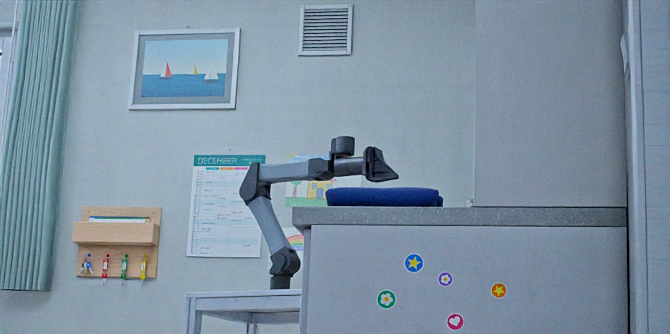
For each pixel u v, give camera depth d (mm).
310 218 2265
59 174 4811
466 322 2163
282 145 4716
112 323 4645
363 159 3465
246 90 4803
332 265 2234
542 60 2267
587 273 2148
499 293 2166
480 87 2275
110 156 4830
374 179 3456
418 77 4693
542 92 2251
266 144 4728
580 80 2244
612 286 2135
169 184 4755
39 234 4720
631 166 2103
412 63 4712
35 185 4782
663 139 1834
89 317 4667
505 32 2295
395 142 4639
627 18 2172
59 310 4696
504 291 2166
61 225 4789
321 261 2239
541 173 2211
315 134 4704
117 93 4898
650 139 1838
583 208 2181
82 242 4681
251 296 3372
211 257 4646
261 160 4707
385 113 4677
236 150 4743
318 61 4782
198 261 4650
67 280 4723
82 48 4981
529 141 2231
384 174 3451
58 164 4817
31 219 4747
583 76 2245
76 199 4807
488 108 2261
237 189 4693
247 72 4823
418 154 4611
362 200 2283
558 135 2224
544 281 2158
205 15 4922
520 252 2180
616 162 2192
